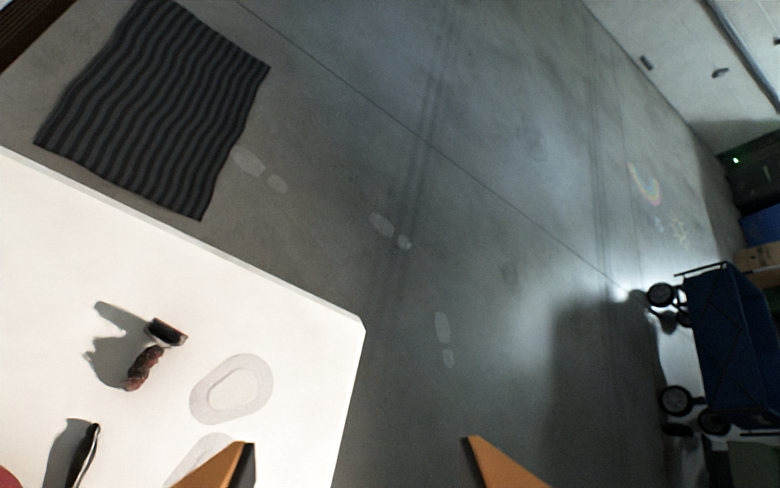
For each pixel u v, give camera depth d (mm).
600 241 2960
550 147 2981
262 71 1704
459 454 93
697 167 5035
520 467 82
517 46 3207
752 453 2311
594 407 2290
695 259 3963
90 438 349
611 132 3765
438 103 2362
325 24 2030
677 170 4536
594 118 3639
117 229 422
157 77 1441
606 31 4678
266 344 471
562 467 1990
